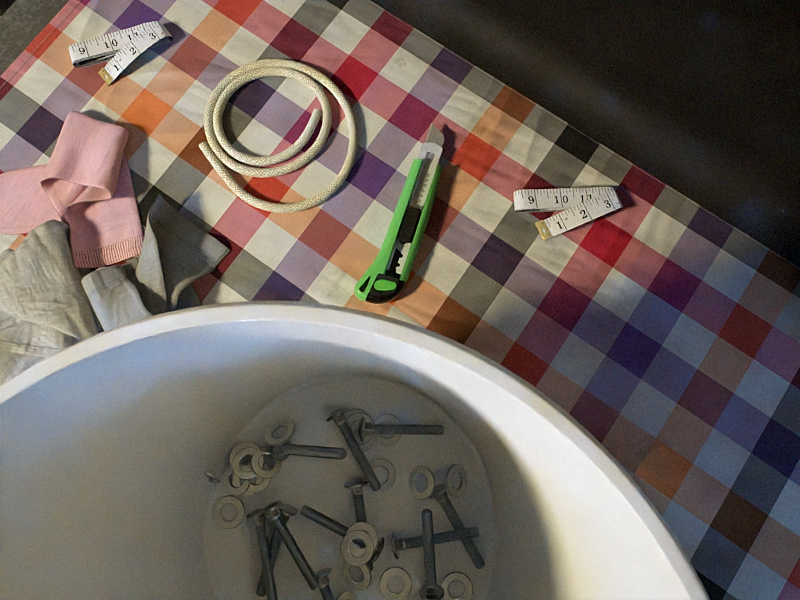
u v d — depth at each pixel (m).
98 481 0.305
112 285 0.517
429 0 0.565
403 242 0.546
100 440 0.275
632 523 0.182
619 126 0.543
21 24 0.608
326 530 0.500
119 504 0.344
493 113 0.581
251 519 0.502
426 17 0.578
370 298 0.529
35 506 0.259
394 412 0.518
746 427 0.519
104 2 0.610
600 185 0.565
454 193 0.565
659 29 0.544
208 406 0.373
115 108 0.586
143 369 0.226
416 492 0.496
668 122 0.529
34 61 0.598
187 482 0.446
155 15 0.606
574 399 0.526
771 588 0.493
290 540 0.471
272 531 0.500
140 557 0.387
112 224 0.559
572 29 0.545
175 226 0.554
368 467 0.493
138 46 0.583
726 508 0.506
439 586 0.485
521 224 0.558
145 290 0.522
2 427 0.195
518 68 0.560
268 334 0.217
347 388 0.523
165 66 0.595
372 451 0.512
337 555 0.496
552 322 0.539
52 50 0.600
